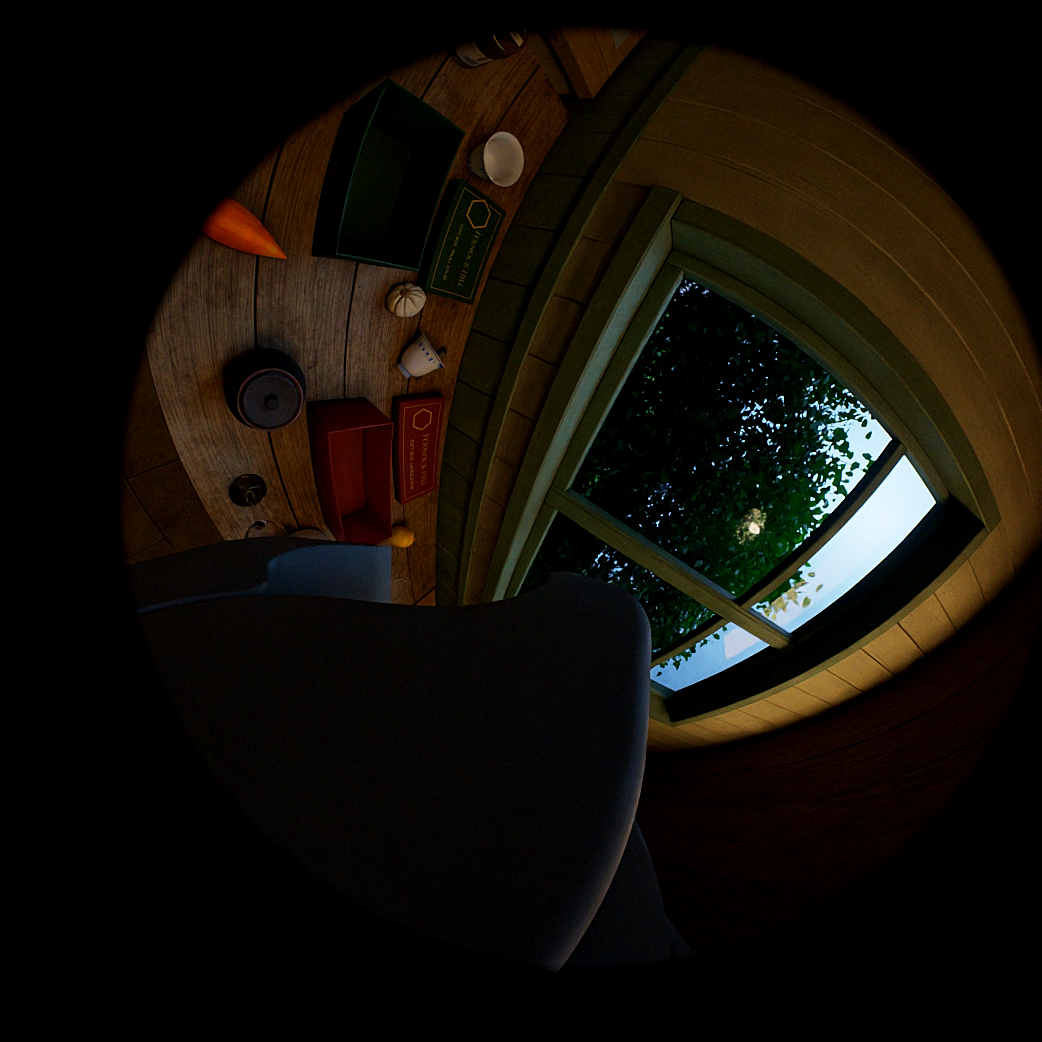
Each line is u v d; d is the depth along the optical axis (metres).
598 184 0.217
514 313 0.367
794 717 0.524
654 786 0.821
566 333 0.355
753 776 0.512
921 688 0.240
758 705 0.550
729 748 0.704
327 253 0.096
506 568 0.653
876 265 0.134
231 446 0.124
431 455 0.490
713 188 0.178
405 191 0.123
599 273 0.296
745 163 0.137
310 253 0.102
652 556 0.552
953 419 0.150
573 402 0.395
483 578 0.726
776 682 0.496
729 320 0.929
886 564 0.354
